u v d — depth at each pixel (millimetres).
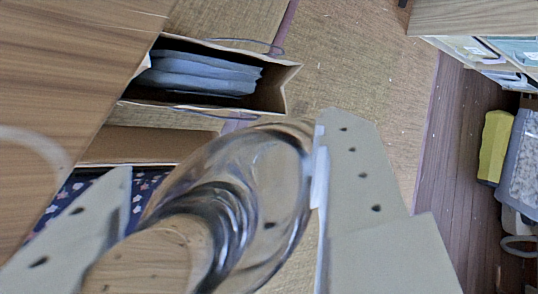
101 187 77
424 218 60
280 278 971
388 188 77
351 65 1195
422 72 1540
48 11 163
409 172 1417
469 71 1911
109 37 176
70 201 556
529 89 2073
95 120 171
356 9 1231
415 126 1470
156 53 570
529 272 2244
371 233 56
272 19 973
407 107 1434
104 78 174
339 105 1143
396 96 1381
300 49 1036
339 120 103
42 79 161
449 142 1680
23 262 63
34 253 64
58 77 164
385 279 50
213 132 734
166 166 702
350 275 50
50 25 163
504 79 1903
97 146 561
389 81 1353
